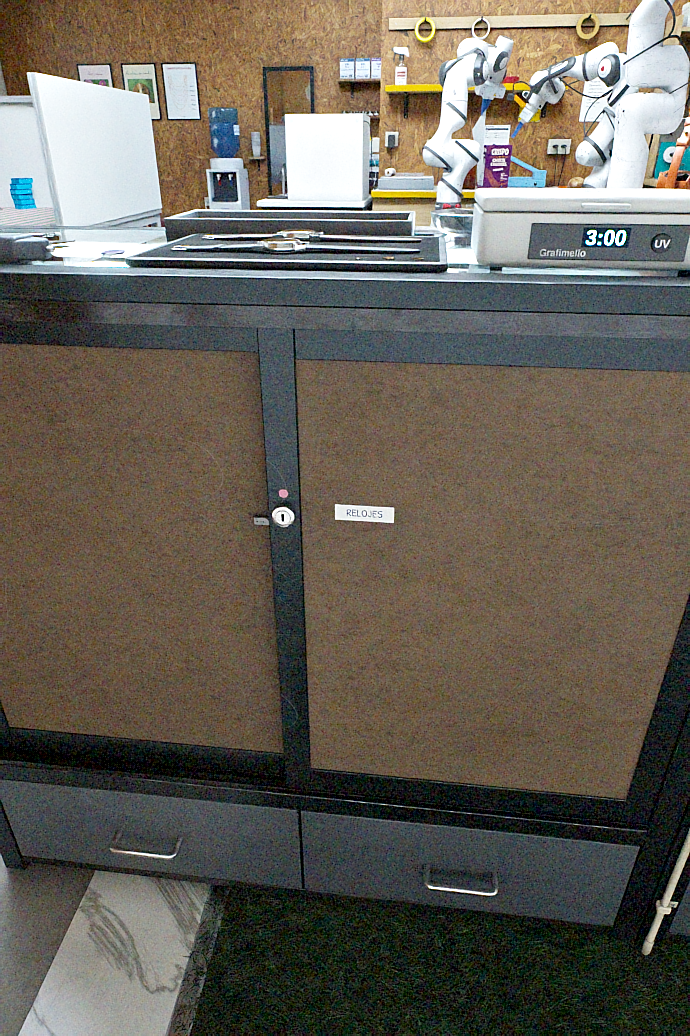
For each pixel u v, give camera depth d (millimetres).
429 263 599
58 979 951
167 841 1003
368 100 5893
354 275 588
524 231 586
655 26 1677
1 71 6118
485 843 917
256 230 815
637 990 935
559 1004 924
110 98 3184
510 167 3905
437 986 944
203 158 6280
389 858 959
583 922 980
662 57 1698
